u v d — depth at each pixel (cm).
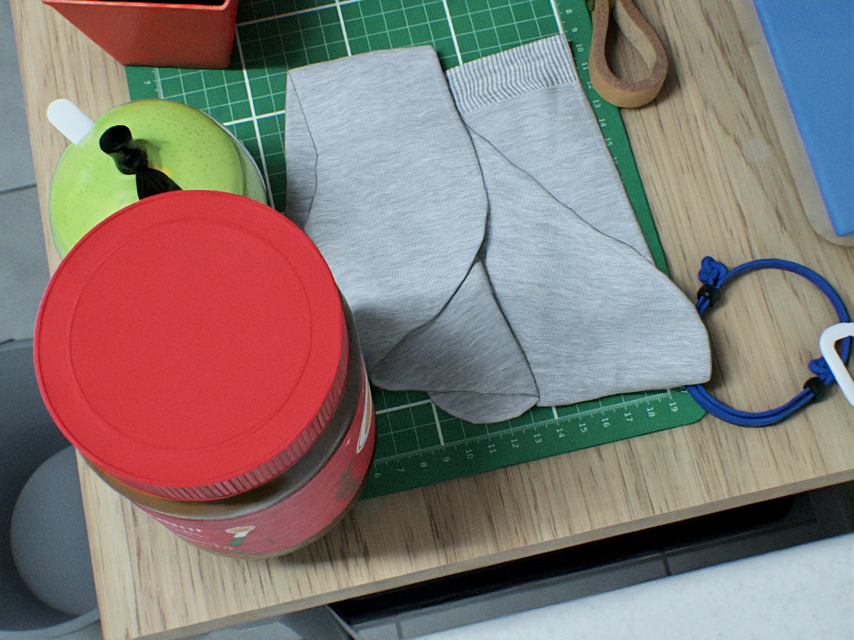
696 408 55.1
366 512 54.3
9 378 129.9
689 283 57.1
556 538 53.9
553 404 54.8
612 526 54.3
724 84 60.2
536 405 54.9
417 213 57.3
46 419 140.4
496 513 54.2
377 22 61.3
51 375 38.7
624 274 56.5
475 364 54.9
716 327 56.5
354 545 53.9
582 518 54.0
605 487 54.4
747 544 143.4
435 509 54.3
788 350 56.1
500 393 54.3
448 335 55.7
